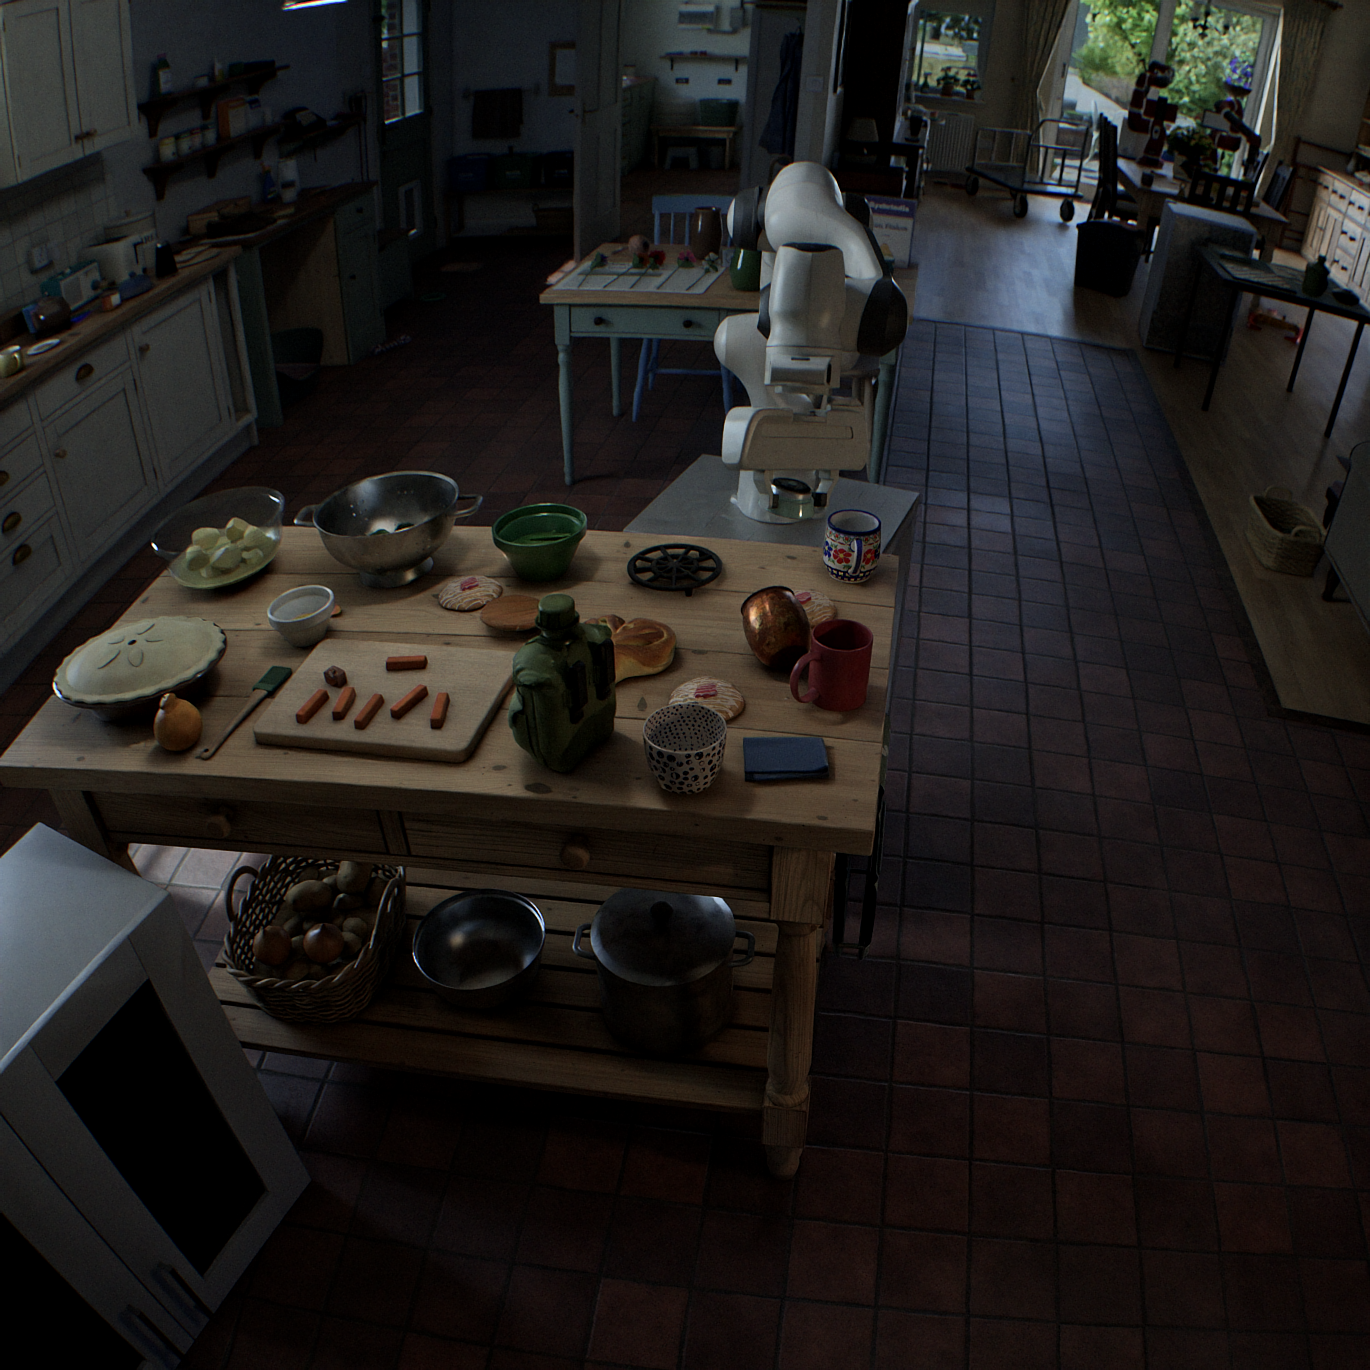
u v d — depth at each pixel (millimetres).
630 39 7878
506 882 2153
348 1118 2024
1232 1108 2256
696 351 4863
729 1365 1808
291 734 1334
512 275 5783
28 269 2763
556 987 1998
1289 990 2489
